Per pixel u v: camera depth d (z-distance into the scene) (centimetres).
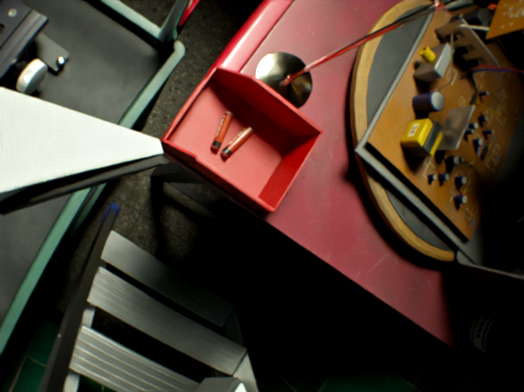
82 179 5.3
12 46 33.7
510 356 61.4
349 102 50.7
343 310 113.4
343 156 50.9
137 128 97.5
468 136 50.3
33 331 88.5
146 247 121.7
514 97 54.3
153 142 7.1
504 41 60.9
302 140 45.3
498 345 58.1
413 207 51.0
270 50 46.6
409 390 77.2
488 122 51.8
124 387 58.8
